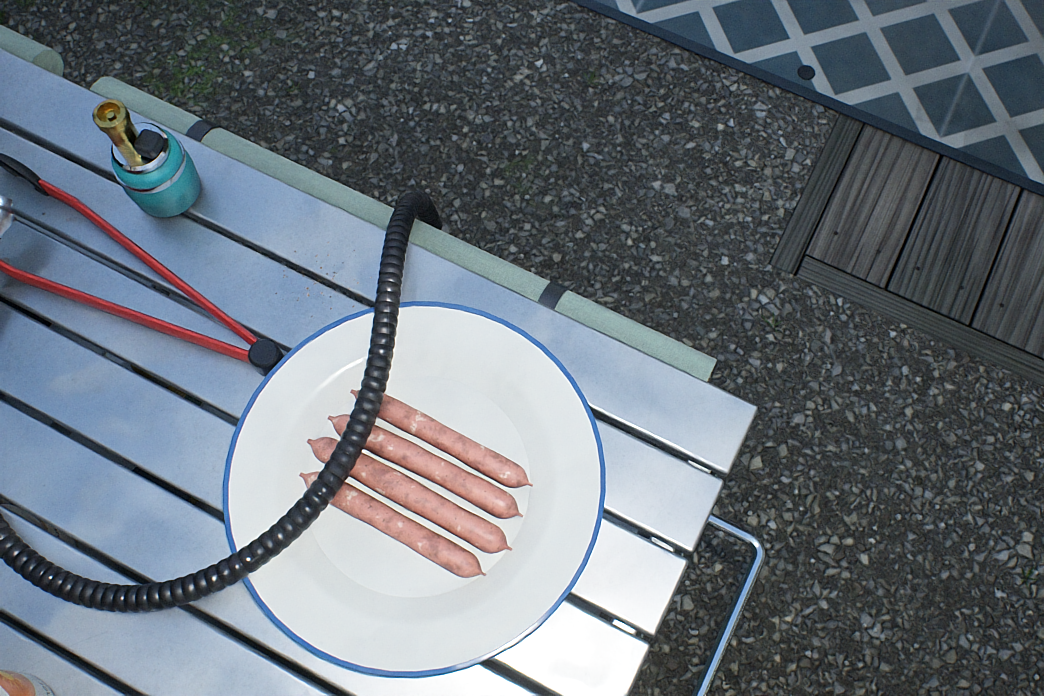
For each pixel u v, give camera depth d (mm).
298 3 1802
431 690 616
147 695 615
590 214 1642
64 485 663
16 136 763
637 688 1372
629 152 1686
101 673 953
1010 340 1561
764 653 1389
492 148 1689
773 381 1535
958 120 1704
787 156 1682
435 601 628
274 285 717
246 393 687
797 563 1434
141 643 626
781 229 1632
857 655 1387
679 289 1592
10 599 636
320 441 654
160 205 712
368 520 638
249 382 690
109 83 812
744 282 1597
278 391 668
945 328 1568
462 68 1749
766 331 1566
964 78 1735
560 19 1787
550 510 642
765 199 1652
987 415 1515
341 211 739
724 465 667
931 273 1603
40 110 772
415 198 763
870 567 1432
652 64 1751
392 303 670
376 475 644
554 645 625
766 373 1540
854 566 1432
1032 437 1502
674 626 1402
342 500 640
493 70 1747
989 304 1583
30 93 777
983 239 1625
